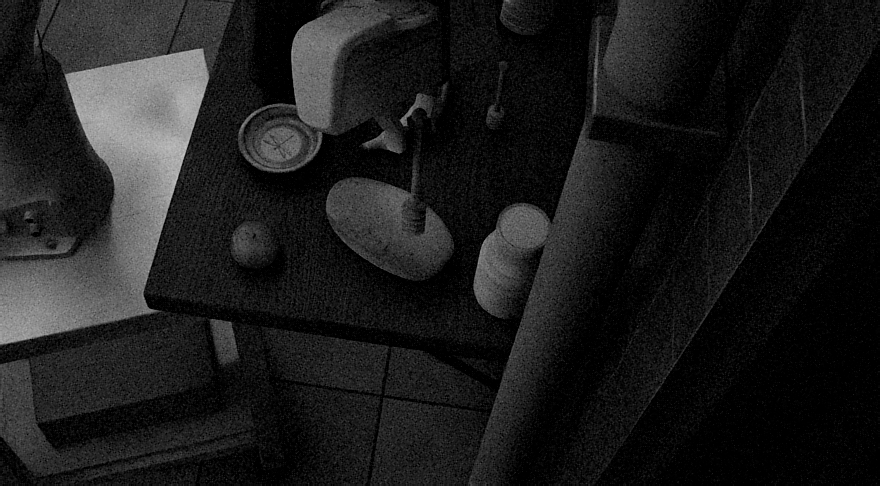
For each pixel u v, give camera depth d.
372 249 1.080
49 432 1.509
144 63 1.361
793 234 0.490
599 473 0.824
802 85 0.463
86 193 1.192
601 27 0.607
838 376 0.534
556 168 1.200
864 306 0.470
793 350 0.515
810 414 0.579
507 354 1.084
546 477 1.127
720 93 0.590
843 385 0.543
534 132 1.224
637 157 0.614
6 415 1.591
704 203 0.617
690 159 0.669
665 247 0.708
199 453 1.593
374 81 0.752
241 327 1.270
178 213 1.124
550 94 1.256
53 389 1.503
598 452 0.843
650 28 0.529
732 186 0.560
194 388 1.527
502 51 1.285
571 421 1.012
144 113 1.319
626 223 0.680
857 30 0.403
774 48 0.514
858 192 0.416
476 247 1.136
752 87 0.546
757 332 0.524
